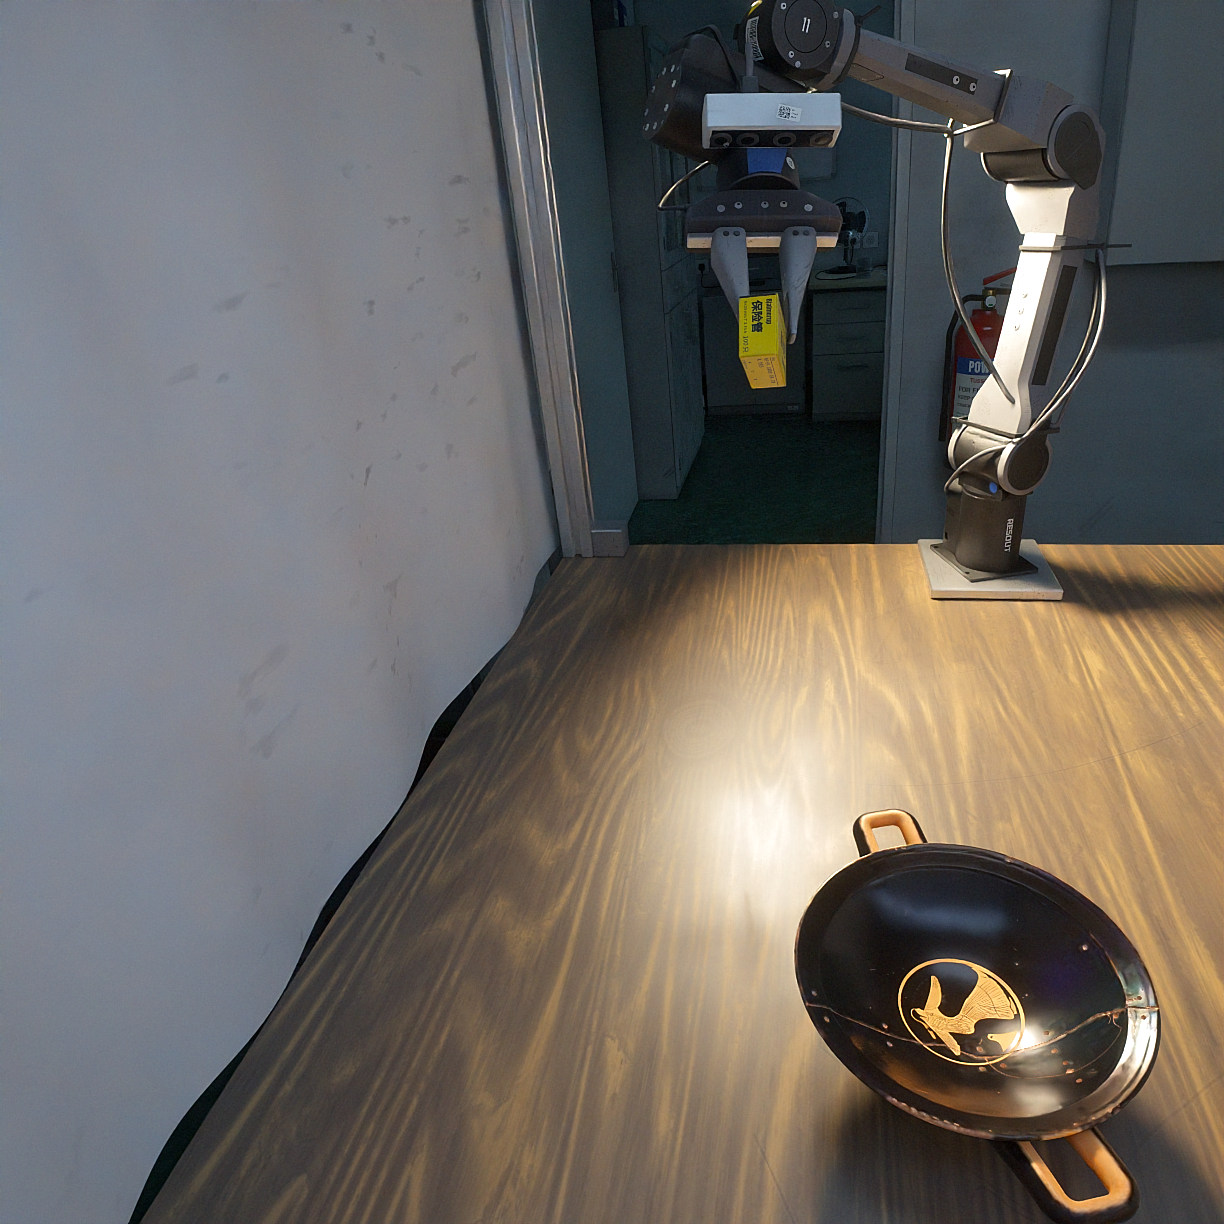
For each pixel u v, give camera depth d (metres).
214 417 0.436
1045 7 1.667
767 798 0.594
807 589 0.878
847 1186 0.356
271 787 0.487
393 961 0.497
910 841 0.463
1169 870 0.490
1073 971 0.388
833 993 0.388
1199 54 1.507
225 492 0.447
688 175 0.615
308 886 0.525
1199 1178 0.336
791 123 0.508
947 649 0.744
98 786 0.360
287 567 0.498
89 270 0.350
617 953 0.486
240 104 0.438
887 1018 0.392
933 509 2.274
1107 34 1.662
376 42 0.579
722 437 4.437
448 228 0.697
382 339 0.616
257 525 0.472
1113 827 0.528
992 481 0.795
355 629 0.566
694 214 0.553
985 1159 0.358
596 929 0.504
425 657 0.706
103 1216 0.352
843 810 0.574
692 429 3.932
